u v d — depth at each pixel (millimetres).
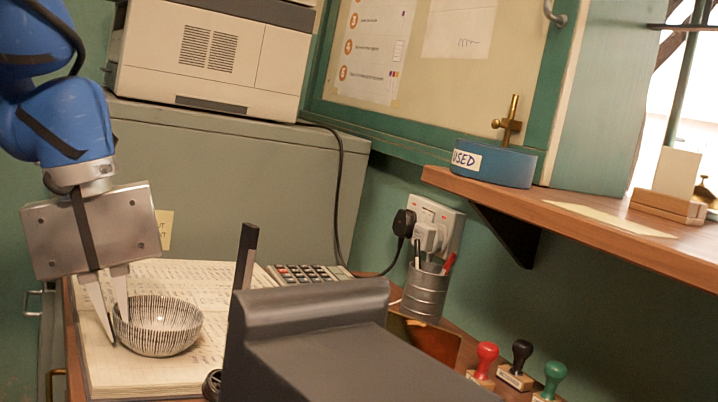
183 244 1071
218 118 1048
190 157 1039
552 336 828
